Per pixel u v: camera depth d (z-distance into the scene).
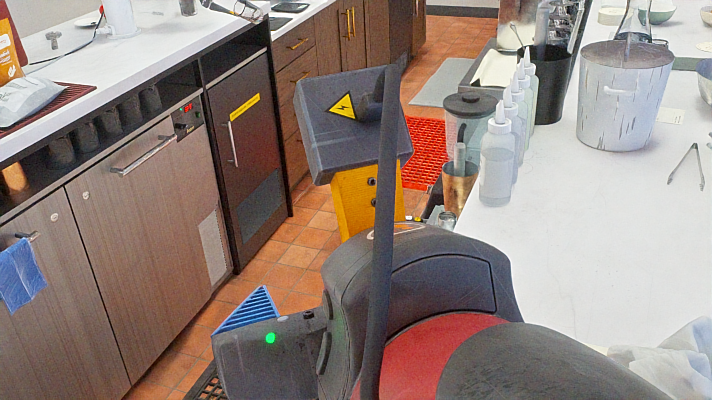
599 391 0.135
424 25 5.060
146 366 2.267
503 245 1.071
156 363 2.358
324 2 3.191
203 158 2.431
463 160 1.553
